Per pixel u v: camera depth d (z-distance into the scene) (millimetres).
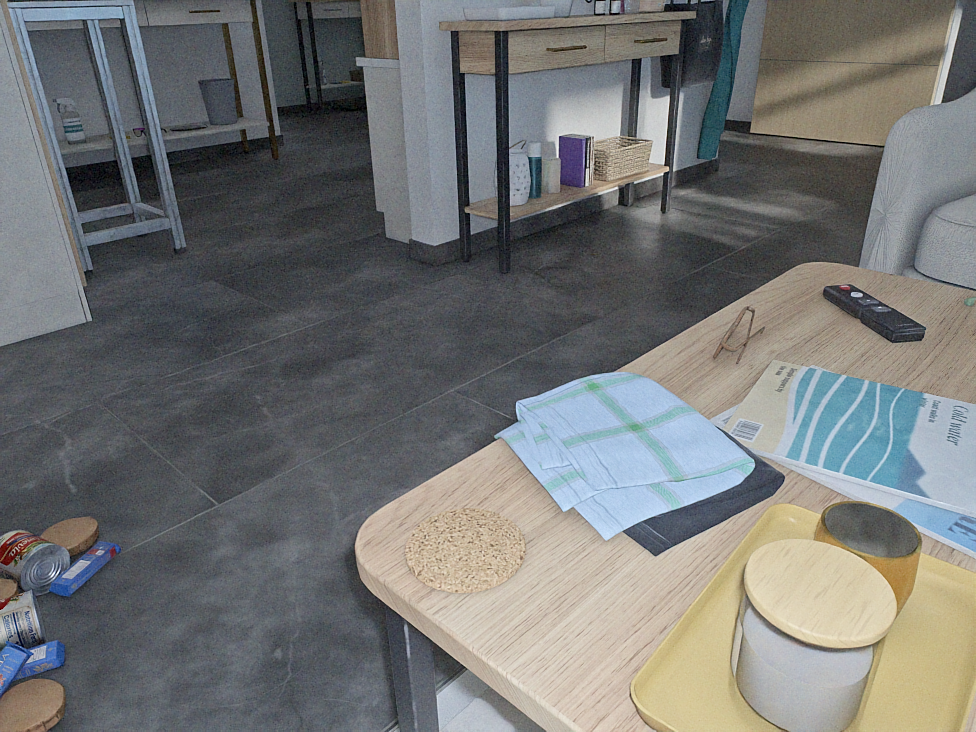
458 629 533
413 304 2262
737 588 560
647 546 603
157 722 958
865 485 666
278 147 4823
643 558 596
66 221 2083
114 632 1098
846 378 840
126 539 1290
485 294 2326
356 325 2125
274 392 1768
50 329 2127
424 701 703
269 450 1538
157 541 1283
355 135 5192
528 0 2547
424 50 2292
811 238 2778
